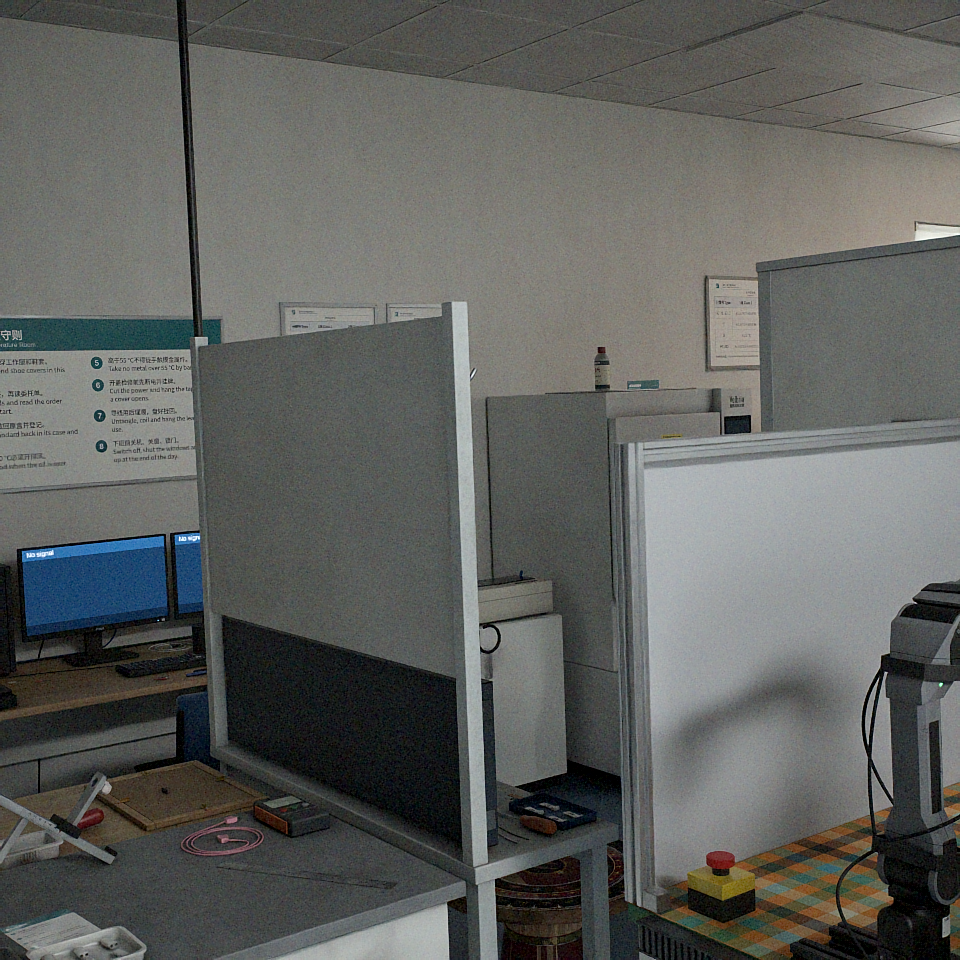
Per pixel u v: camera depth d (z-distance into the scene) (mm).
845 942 1669
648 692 1835
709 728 1956
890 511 2207
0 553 4496
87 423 4648
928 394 3441
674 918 1801
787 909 1818
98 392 4668
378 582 2234
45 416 4557
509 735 5103
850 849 2040
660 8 4639
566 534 5321
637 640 1819
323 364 2335
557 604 5401
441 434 2047
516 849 2125
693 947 1718
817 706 2108
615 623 5140
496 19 4700
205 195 4904
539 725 5192
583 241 6032
